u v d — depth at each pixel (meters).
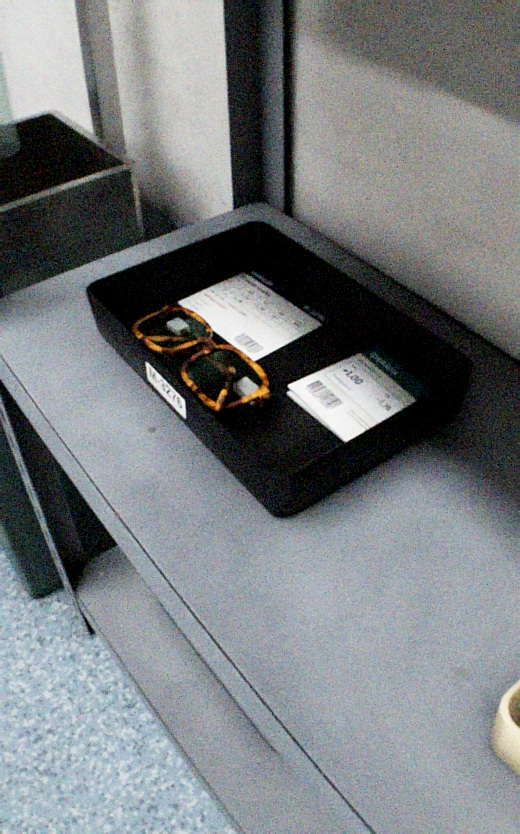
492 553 0.431
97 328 0.582
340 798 0.331
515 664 0.377
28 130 0.923
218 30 0.702
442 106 0.520
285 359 0.558
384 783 0.334
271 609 0.407
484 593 0.411
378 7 0.523
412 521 0.450
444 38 0.488
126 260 0.671
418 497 0.464
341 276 0.570
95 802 0.784
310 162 0.681
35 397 0.538
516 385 0.538
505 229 0.525
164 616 0.855
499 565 0.424
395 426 0.461
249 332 0.582
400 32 0.518
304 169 0.693
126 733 0.847
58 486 0.812
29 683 0.894
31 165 0.955
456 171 0.539
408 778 0.335
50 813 0.772
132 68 0.883
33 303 0.625
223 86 0.740
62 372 0.558
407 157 0.574
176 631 0.841
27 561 0.927
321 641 0.392
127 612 0.859
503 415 0.516
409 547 0.436
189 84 0.792
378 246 0.655
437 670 0.377
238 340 0.574
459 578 0.419
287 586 0.418
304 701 0.367
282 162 0.698
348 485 0.472
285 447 0.492
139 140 0.955
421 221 0.595
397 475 0.477
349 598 0.411
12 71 1.257
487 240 0.544
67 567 0.899
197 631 0.410
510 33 0.442
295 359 0.557
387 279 0.641
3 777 0.802
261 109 0.686
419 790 0.330
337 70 0.593
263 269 0.647
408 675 0.376
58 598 0.987
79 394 0.539
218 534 0.446
